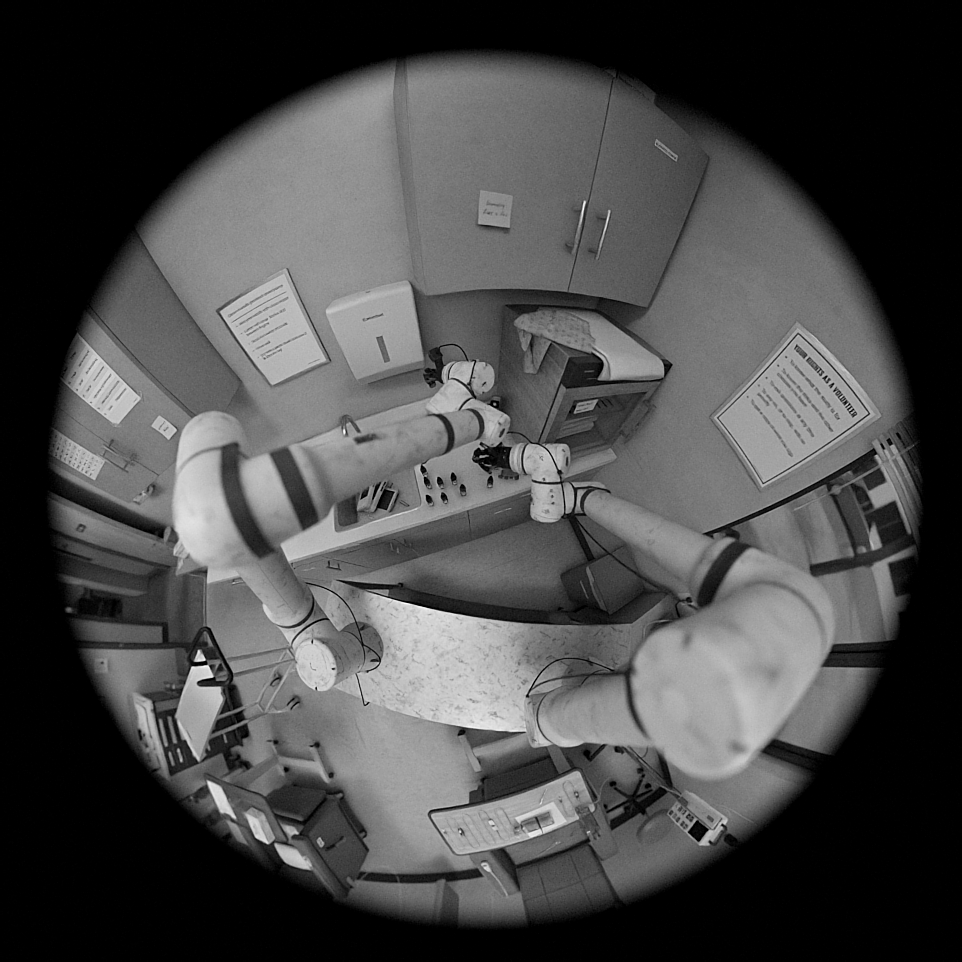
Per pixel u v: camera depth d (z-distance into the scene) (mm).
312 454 208
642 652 121
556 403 586
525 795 392
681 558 232
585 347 461
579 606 1469
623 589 993
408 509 851
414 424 348
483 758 895
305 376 646
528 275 397
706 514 610
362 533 797
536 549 1682
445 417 407
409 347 648
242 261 203
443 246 292
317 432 908
